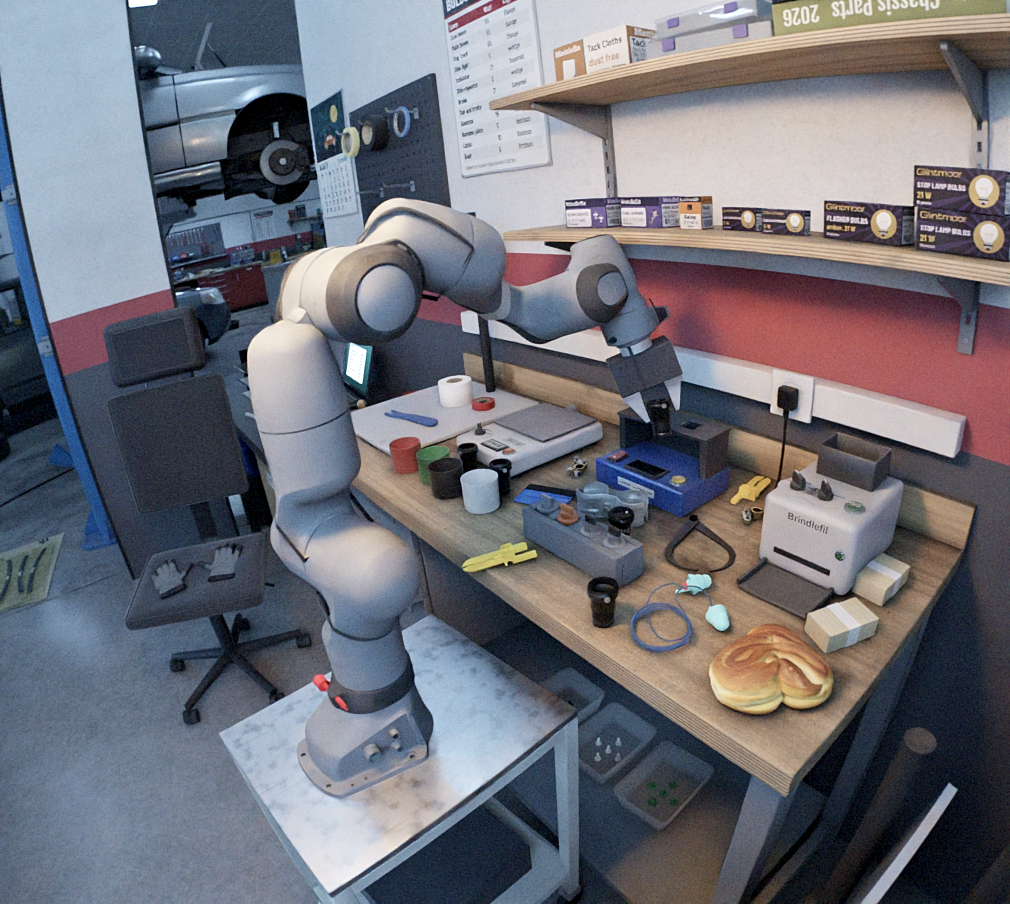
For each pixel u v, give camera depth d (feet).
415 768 2.762
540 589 2.996
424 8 4.954
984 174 1.774
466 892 3.266
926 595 2.475
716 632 2.536
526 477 4.145
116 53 6.466
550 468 4.231
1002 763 2.744
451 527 3.644
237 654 6.590
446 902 3.209
